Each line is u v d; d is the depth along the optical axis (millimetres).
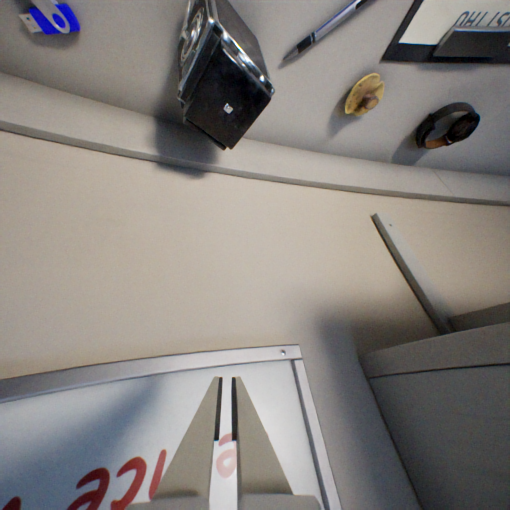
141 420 195
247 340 261
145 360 210
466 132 466
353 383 271
